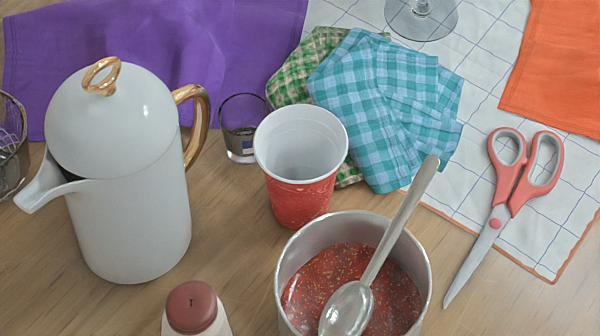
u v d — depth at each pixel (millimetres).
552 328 997
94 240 937
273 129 989
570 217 1065
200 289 876
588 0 1224
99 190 868
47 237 1014
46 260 1001
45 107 1095
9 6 1168
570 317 1004
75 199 892
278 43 1159
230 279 1001
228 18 1153
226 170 1068
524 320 999
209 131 1093
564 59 1166
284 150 1020
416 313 976
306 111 993
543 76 1158
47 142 861
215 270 1005
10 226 1018
